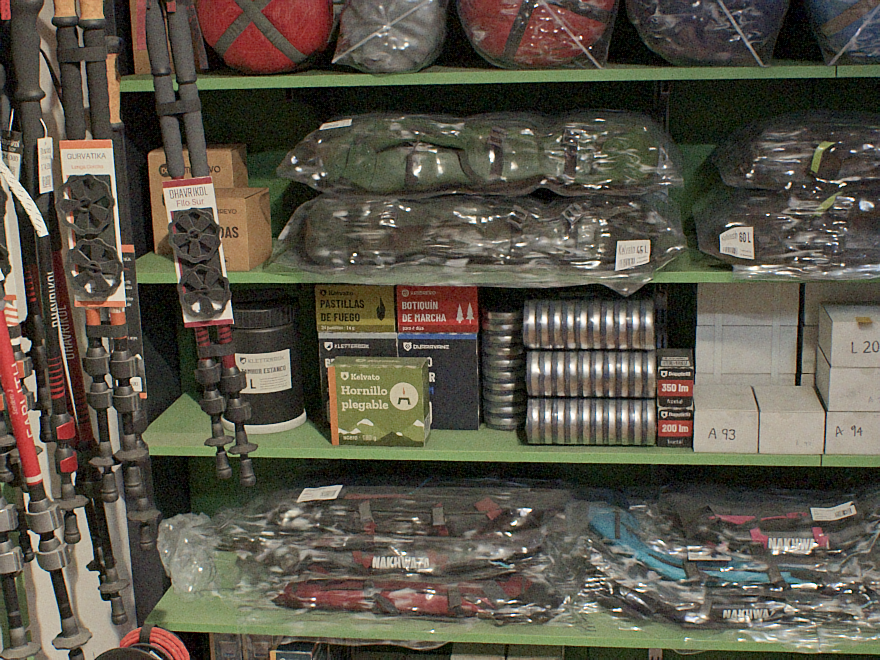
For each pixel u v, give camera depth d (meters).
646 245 2.139
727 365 2.389
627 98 2.453
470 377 2.382
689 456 2.250
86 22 1.603
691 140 2.456
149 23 1.809
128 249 1.896
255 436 2.408
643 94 2.447
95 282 1.683
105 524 1.878
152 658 2.139
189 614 2.485
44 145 1.661
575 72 2.123
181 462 2.722
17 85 1.643
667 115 2.437
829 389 2.199
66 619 1.463
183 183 1.862
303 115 2.540
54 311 1.714
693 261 2.254
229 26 2.171
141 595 2.621
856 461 2.213
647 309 2.222
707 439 2.248
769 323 2.362
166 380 2.631
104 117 1.641
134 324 1.922
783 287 2.343
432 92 2.498
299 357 2.450
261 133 2.560
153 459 2.560
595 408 2.272
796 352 2.456
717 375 2.395
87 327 1.712
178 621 2.458
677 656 2.705
